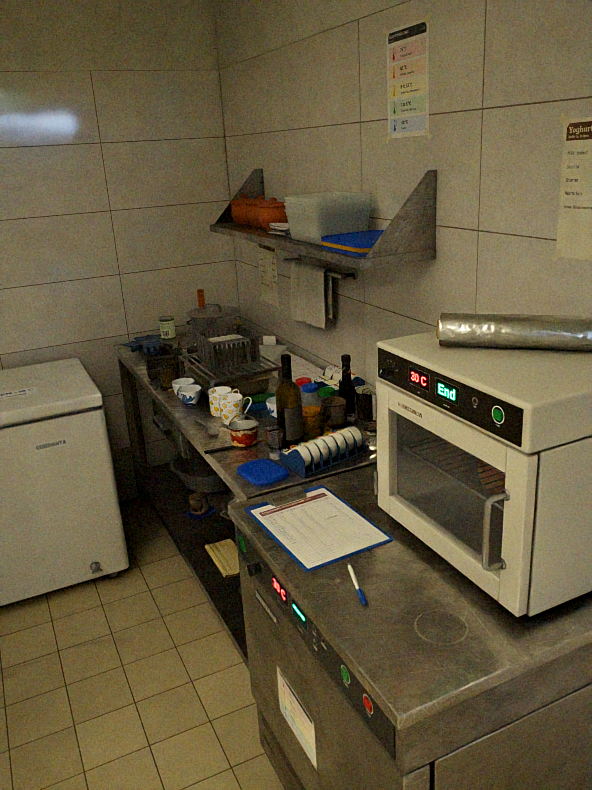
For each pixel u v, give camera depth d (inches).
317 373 107.63
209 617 106.57
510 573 47.64
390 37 78.25
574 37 56.08
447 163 73.59
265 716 72.17
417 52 74.43
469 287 74.27
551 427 43.88
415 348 55.59
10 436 101.67
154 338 128.72
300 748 62.99
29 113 115.77
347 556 57.93
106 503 111.40
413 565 56.39
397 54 77.68
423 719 42.71
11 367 126.18
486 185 68.80
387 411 58.70
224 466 77.82
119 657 99.28
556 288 63.09
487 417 46.41
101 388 134.67
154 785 78.72
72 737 85.90
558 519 46.83
